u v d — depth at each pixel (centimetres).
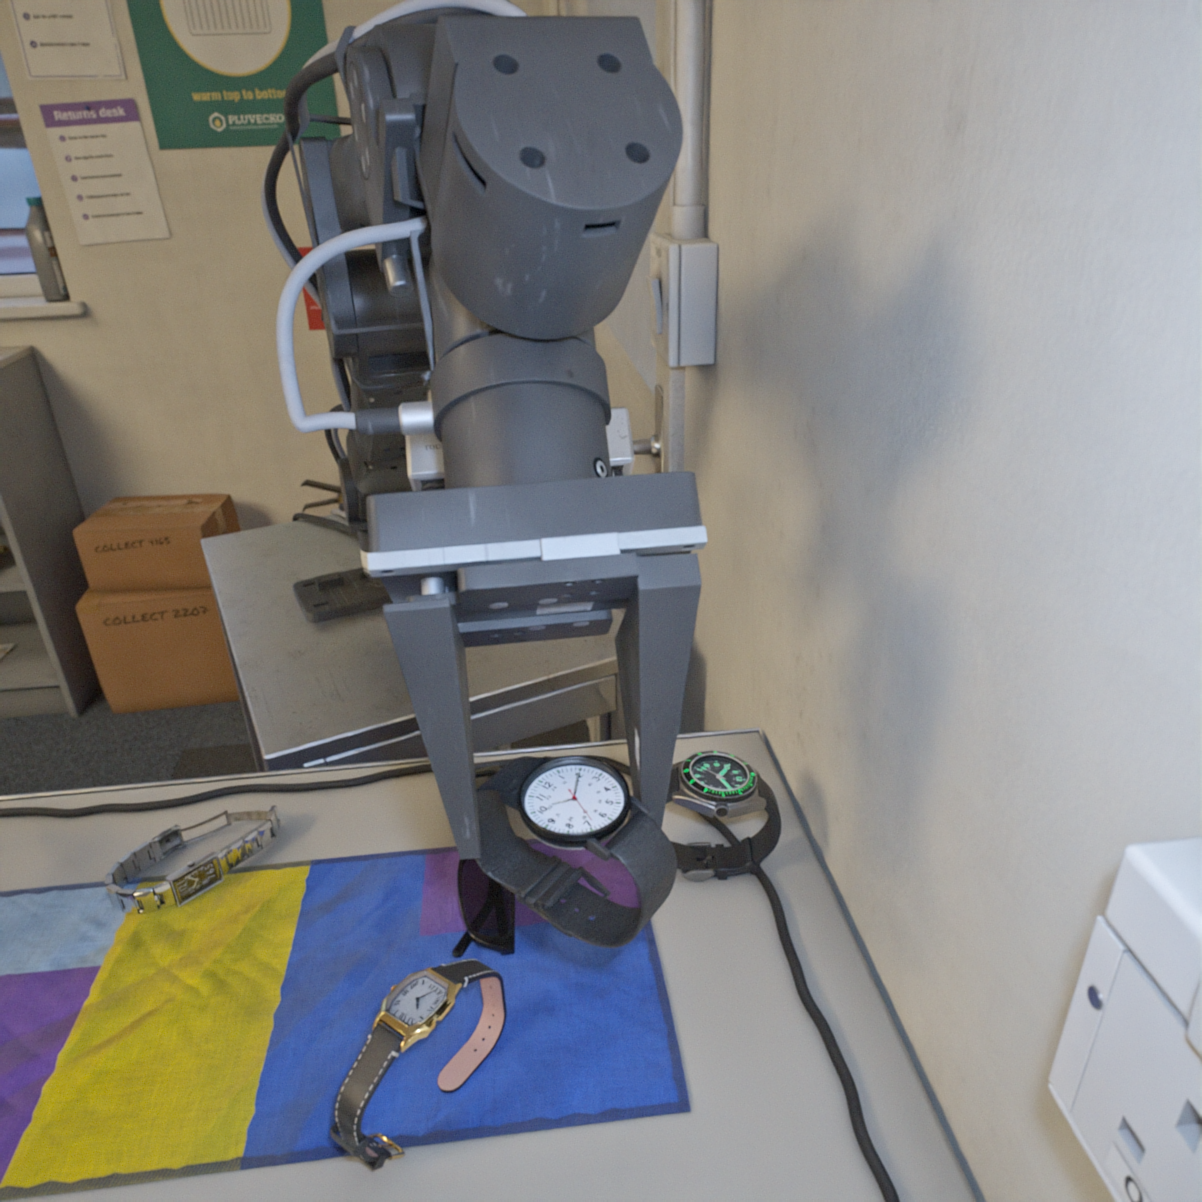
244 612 84.5
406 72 30.0
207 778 59.5
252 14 203.9
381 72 30.5
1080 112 24.8
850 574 44.5
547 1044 41.3
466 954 46.0
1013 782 30.9
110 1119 38.9
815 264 46.0
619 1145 37.3
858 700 44.7
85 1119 38.9
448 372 29.6
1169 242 21.9
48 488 232.0
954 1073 37.3
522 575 26.2
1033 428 28.1
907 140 35.0
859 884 46.6
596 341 152.7
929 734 37.1
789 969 44.7
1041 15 26.1
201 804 57.3
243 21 204.3
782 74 48.7
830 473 46.2
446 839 53.8
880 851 43.4
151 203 218.5
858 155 39.6
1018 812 30.8
